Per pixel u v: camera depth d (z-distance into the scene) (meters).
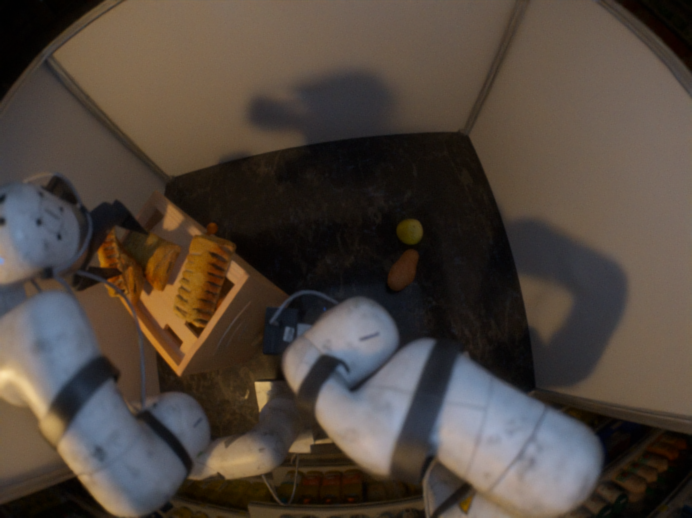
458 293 0.664
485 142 0.724
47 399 0.077
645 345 0.237
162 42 0.352
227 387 0.604
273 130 0.726
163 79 0.443
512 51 0.453
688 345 0.151
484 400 0.142
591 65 0.259
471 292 0.663
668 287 0.200
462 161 0.787
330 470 1.098
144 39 0.325
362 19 0.420
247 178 0.790
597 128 0.302
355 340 0.228
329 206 0.749
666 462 0.283
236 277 0.414
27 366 0.073
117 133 0.515
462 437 0.132
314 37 0.453
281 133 0.745
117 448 0.103
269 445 0.325
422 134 0.822
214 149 0.742
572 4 0.225
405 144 0.809
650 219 0.230
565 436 0.098
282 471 1.094
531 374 0.582
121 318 0.519
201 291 0.379
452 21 0.420
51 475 0.150
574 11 0.230
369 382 0.193
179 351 0.376
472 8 0.380
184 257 0.427
